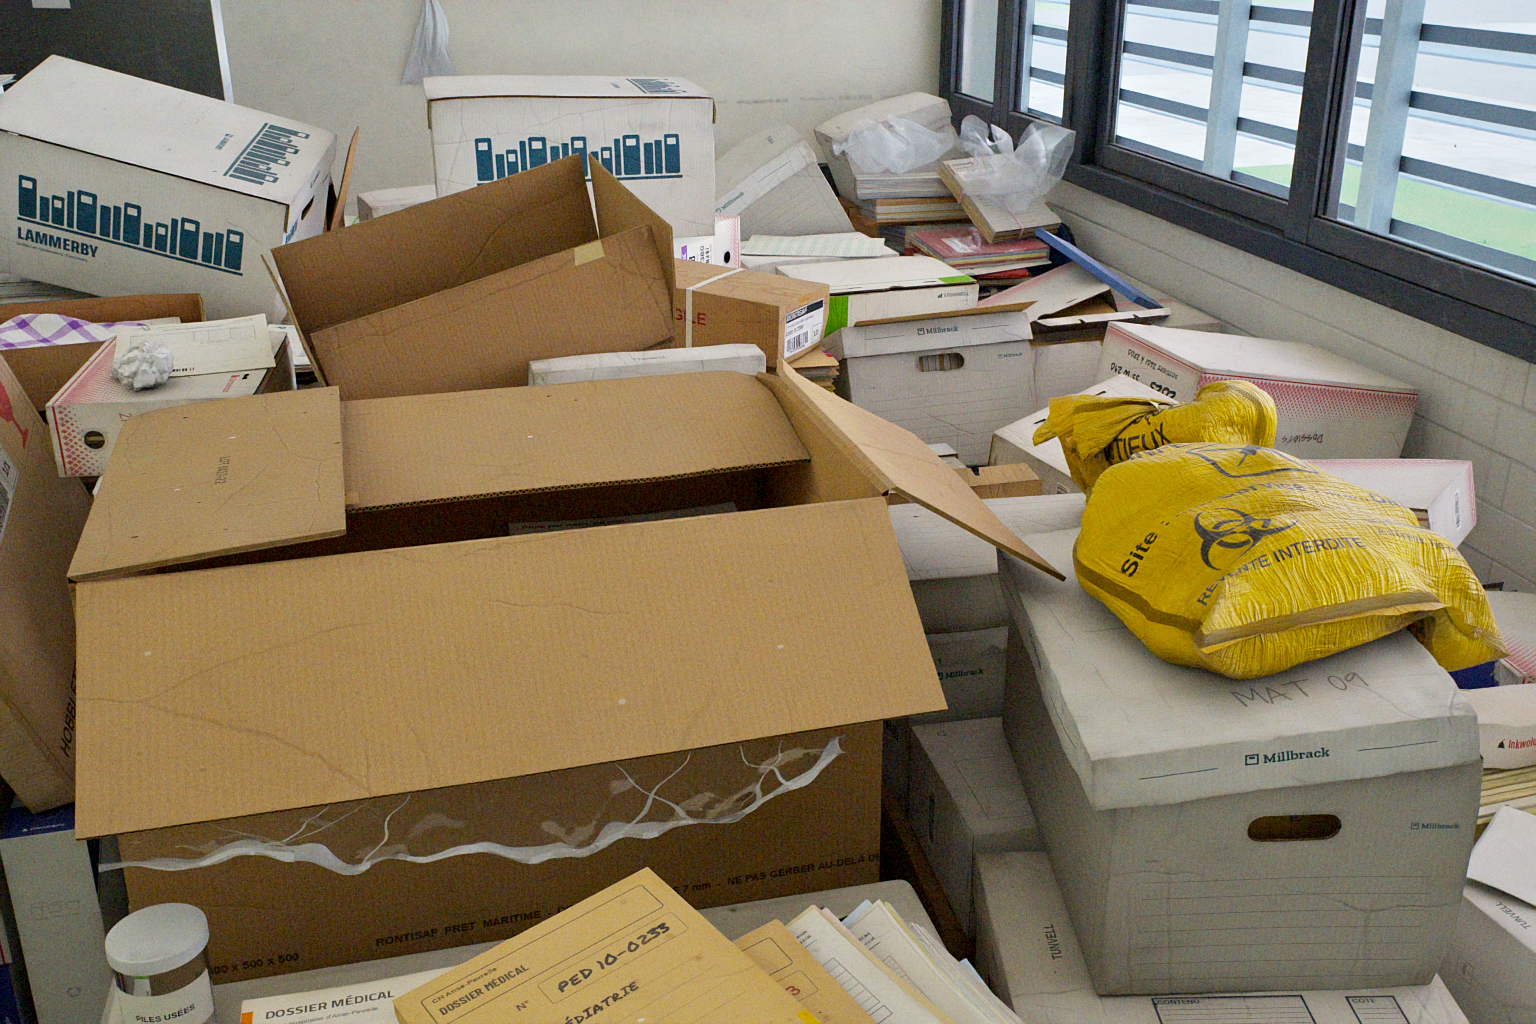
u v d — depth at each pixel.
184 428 1.782
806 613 1.510
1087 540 1.638
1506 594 2.516
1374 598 1.463
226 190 2.605
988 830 1.761
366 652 1.414
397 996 1.268
